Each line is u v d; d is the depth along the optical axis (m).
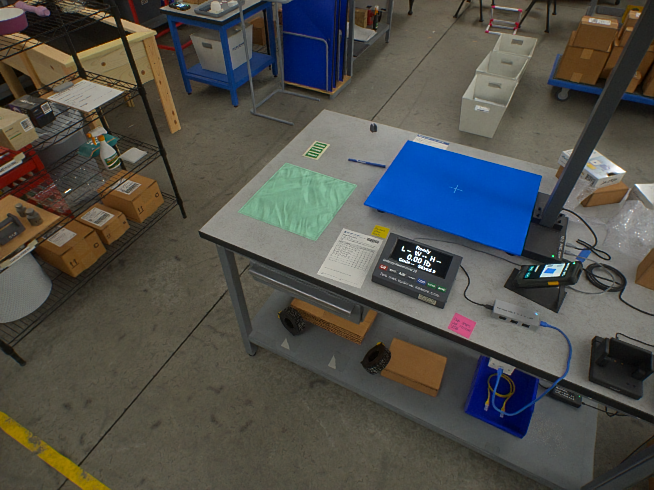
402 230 1.389
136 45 2.851
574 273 1.085
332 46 3.484
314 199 1.497
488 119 3.218
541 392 1.686
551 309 1.165
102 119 2.396
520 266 1.279
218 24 3.145
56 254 2.038
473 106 3.198
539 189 1.533
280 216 1.436
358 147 1.724
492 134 3.295
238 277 1.607
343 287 1.226
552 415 1.623
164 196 2.647
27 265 1.930
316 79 3.732
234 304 1.711
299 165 1.639
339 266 1.281
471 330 1.124
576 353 1.077
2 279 1.824
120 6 4.322
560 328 1.128
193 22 3.280
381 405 1.694
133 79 2.940
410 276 1.187
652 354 0.984
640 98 3.378
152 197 2.444
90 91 2.017
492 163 1.547
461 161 1.556
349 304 1.299
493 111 3.153
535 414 1.626
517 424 1.596
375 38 4.262
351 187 1.543
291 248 1.334
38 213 1.882
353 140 1.759
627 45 0.959
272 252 1.323
